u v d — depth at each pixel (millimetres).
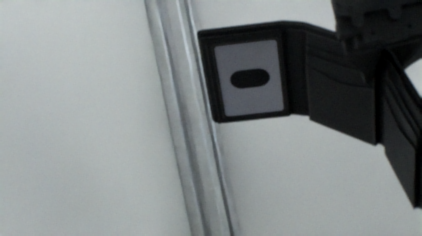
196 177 869
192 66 842
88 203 723
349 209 829
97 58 763
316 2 806
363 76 507
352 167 819
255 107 595
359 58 459
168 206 841
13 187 642
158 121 845
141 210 796
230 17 852
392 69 501
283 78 577
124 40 808
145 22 847
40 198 668
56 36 714
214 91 585
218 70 573
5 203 632
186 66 840
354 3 430
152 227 809
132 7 829
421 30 432
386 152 547
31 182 661
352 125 563
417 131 474
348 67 534
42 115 683
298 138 841
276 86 582
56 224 681
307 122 833
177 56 843
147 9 850
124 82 798
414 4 433
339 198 832
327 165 831
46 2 708
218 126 876
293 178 851
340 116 566
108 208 748
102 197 742
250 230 886
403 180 520
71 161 709
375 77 523
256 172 870
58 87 707
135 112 809
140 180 801
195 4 865
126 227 770
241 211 887
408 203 800
